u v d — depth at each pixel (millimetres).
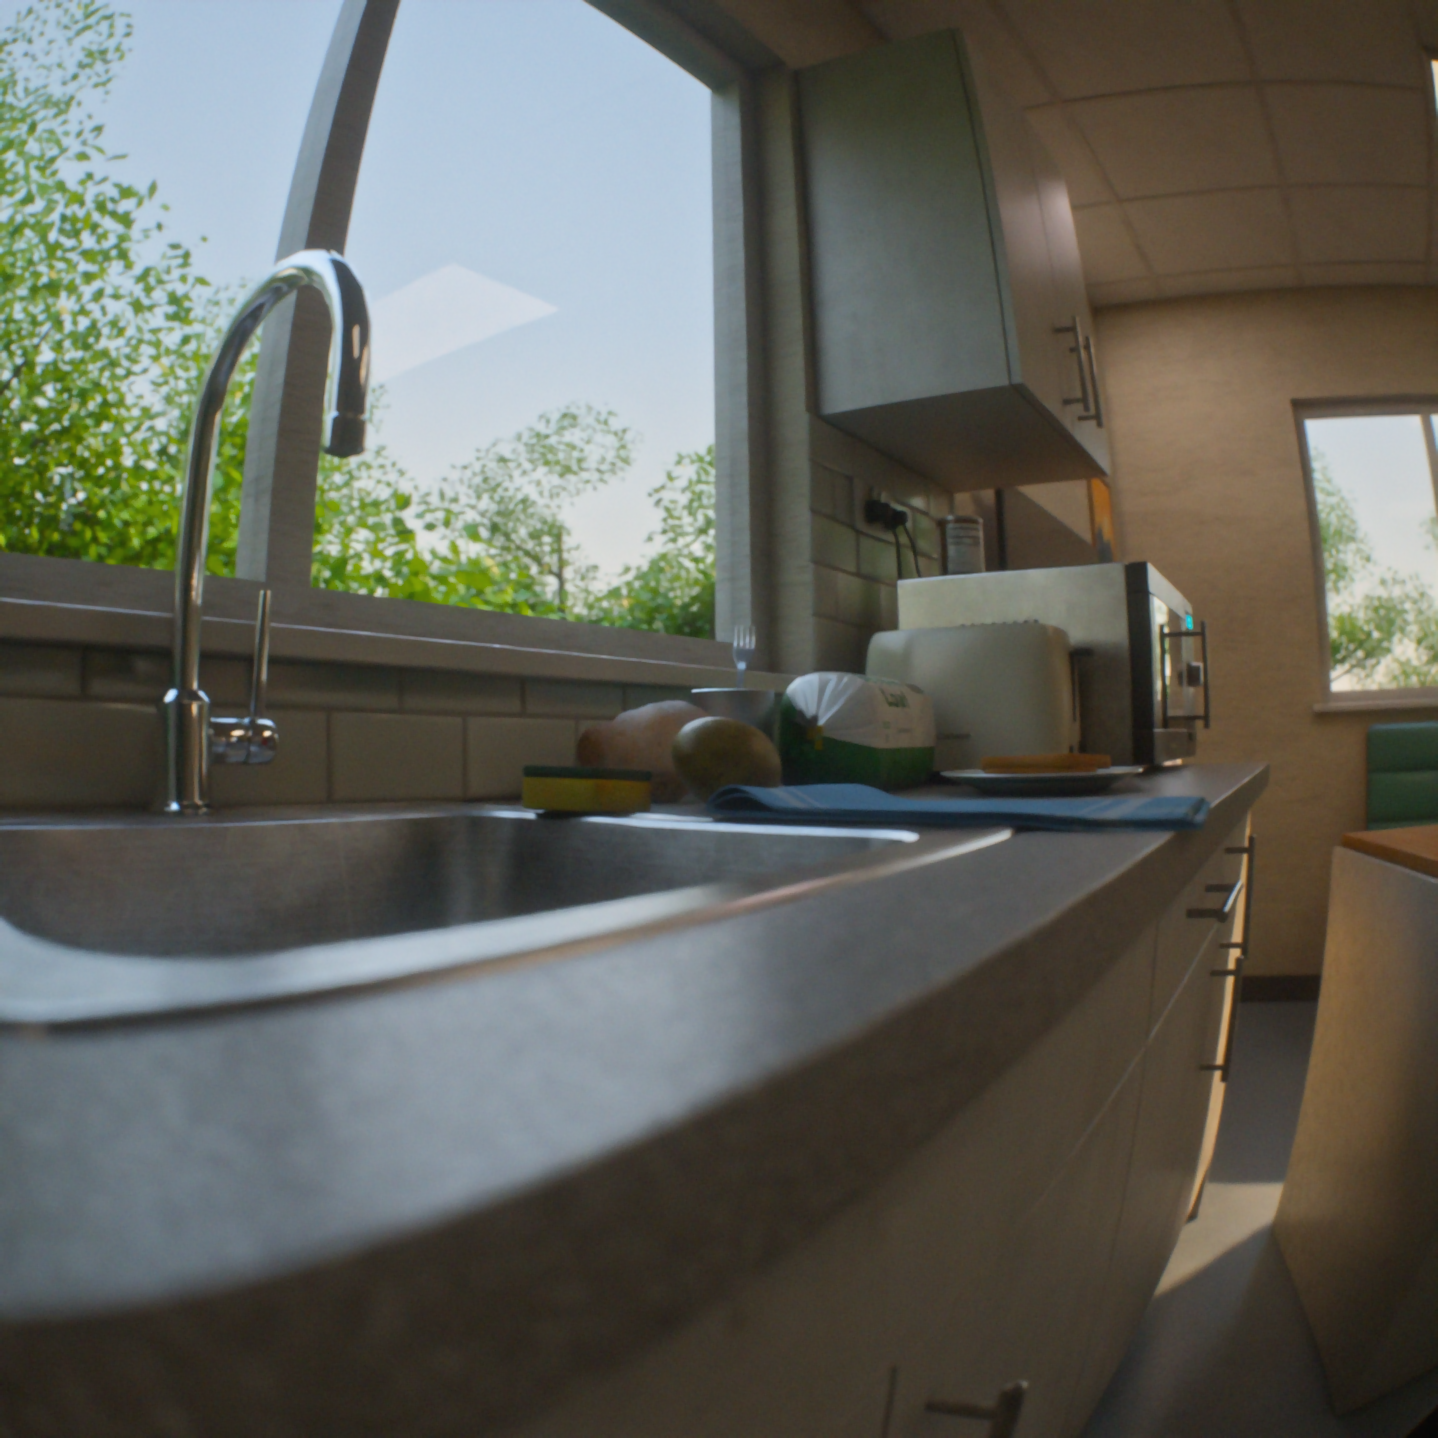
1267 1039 2544
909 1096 197
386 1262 89
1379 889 1170
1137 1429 873
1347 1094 1161
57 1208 75
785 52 1510
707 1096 142
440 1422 89
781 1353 230
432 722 876
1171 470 3276
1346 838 1395
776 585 1484
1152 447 3319
